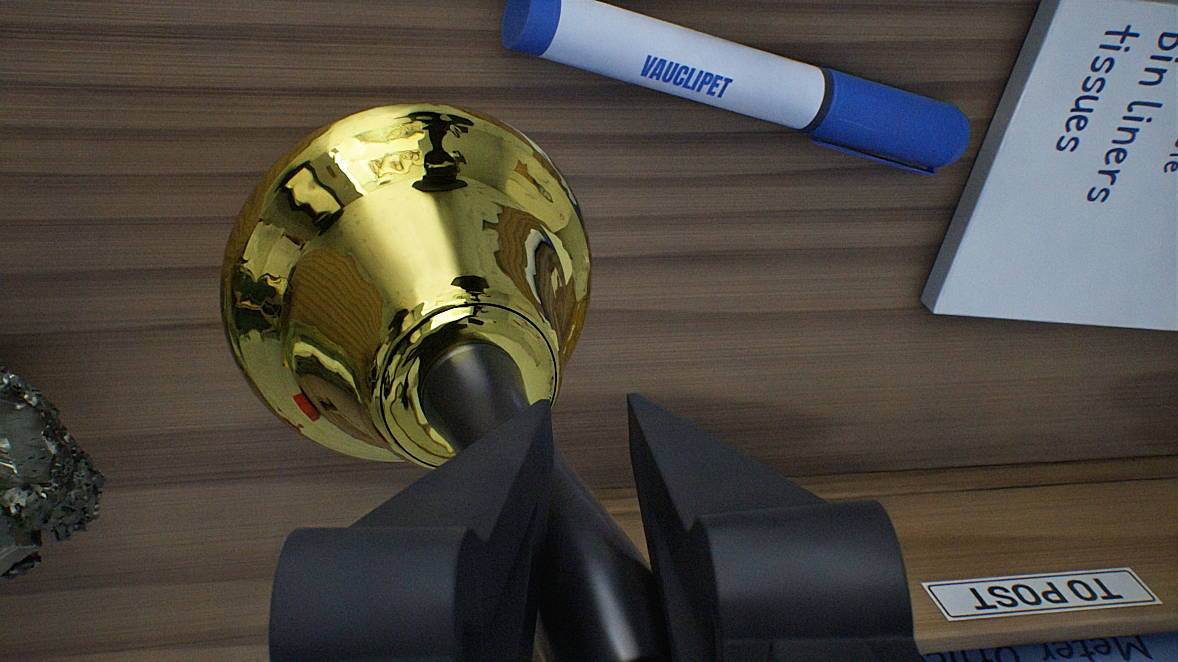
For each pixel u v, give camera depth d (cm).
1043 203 45.8
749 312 46.0
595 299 44.2
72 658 45.4
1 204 37.8
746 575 15.9
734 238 44.4
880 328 47.7
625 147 41.9
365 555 16.4
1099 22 43.1
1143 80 44.5
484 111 40.2
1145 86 44.6
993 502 50.0
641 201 42.9
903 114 41.9
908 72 43.2
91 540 43.5
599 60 38.5
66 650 45.2
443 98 39.6
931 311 46.9
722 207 43.8
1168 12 43.5
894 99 41.8
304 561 16.4
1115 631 46.0
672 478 19.6
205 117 38.1
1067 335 50.0
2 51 36.0
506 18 38.6
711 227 44.0
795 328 46.8
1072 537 48.9
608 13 38.4
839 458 50.0
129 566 44.3
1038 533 48.9
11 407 36.5
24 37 36.0
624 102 41.2
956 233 45.9
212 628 46.3
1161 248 47.9
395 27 38.3
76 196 38.2
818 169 44.0
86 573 44.0
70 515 36.9
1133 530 49.7
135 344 40.8
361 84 38.8
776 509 16.7
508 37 38.3
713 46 39.6
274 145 39.0
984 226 45.6
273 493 44.4
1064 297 47.9
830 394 48.5
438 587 16.1
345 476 44.8
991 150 44.7
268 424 43.2
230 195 39.4
